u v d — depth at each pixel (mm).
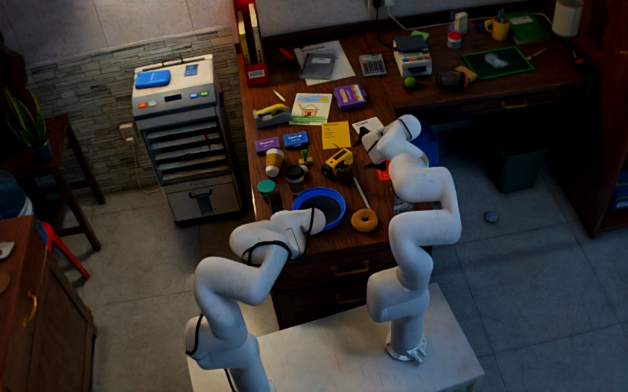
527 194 3043
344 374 1824
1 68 2451
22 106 2398
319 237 2030
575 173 2867
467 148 3313
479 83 2506
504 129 2978
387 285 1537
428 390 1758
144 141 2646
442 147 3337
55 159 2647
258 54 2556
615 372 2330
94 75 2790
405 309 1633
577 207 2905
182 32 2705
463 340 1859
